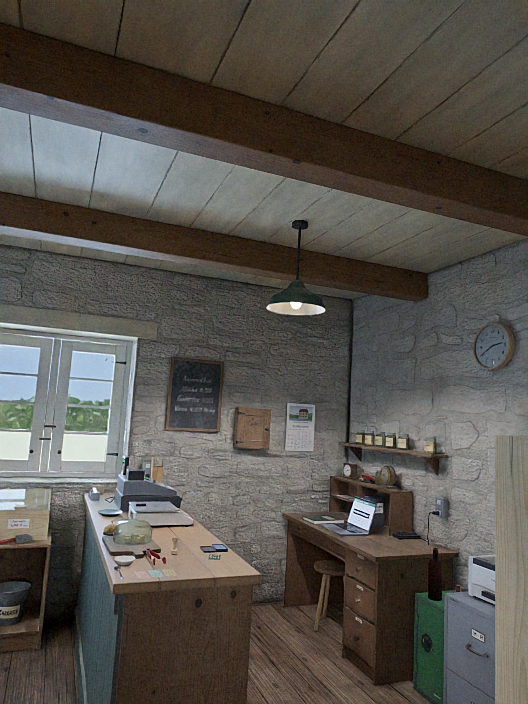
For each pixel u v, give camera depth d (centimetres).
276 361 461.9
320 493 467.0
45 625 369.3
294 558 439.2
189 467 424.6
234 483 437.5
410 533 370.9
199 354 436.1
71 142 232.4
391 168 212.4
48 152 242.9
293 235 334.3
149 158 243.4
